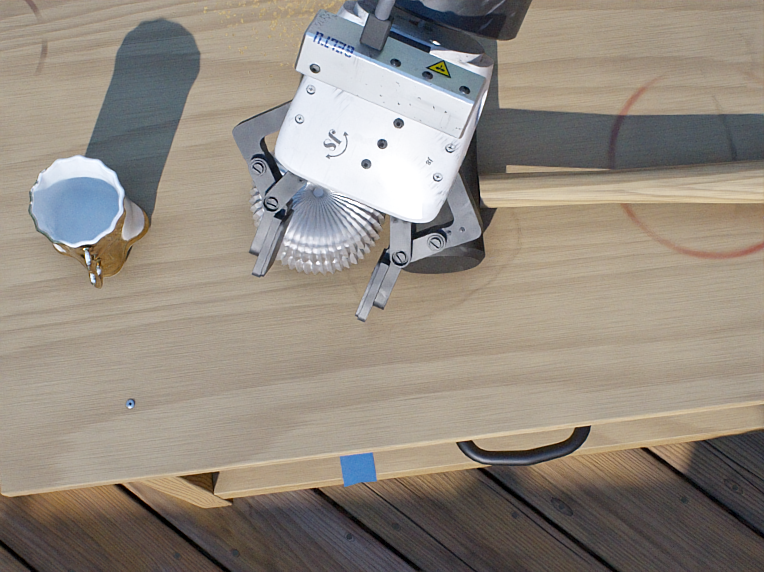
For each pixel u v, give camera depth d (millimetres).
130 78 958
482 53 742
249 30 964
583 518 1675
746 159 937
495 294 920
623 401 903
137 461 900
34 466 900
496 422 901
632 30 959
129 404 907
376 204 765
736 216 929
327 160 759
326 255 864
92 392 910
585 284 920
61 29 967
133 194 940
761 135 941
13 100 956
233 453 900
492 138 944
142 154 946
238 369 912
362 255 903
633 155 939
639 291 919
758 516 1671
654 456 1699
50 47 964
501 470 1689
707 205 931
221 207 937
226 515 1683
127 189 941
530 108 948
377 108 742
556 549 1667
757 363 907
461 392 906
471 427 901
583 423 901
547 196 899
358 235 861
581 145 942
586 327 914
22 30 967
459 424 901
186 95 955
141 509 1686
